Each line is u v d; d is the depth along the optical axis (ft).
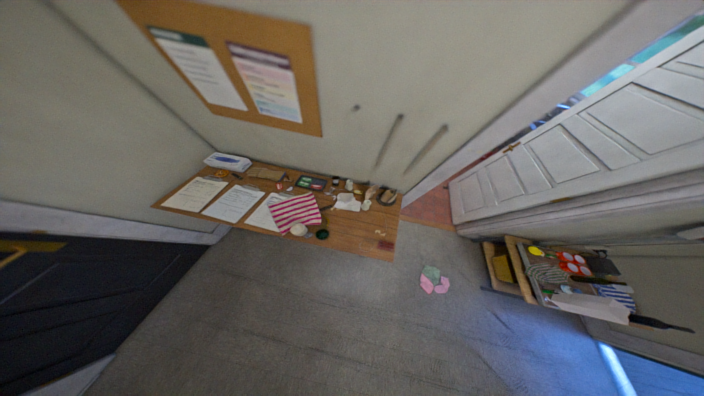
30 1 1.491
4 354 2.066
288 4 1.214
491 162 5.552
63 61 1.733
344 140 2.511
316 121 2.221
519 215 4.079
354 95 1.781
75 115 1.916
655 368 4.290
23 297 2.045
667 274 3.871
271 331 3.799
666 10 0.881
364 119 2.055
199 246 4.350
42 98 1.700
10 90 1.546
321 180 3.590
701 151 2.066
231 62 1.696
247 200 3.042
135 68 2.071
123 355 3.300
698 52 2.374
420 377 3.638
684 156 2.166
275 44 1.453
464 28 1.137
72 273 2.365
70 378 2.727
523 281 4.028
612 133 2.947
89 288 2.598
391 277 4.866
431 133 2.037
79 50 1.795
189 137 3.155
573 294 3.437
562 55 1.159
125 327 3.318
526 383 3.796
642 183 2.496
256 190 3.195
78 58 1.806
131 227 2.762
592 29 1.024
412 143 2.266
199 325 3.709
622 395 3.864
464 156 2.217
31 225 1.874
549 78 1.253
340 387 3.399
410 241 5.677
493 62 1.274
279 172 3.471
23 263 1.948
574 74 1.202
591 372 4.072
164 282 3.771
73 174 2.053
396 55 1.365
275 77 1.746
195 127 3.066
